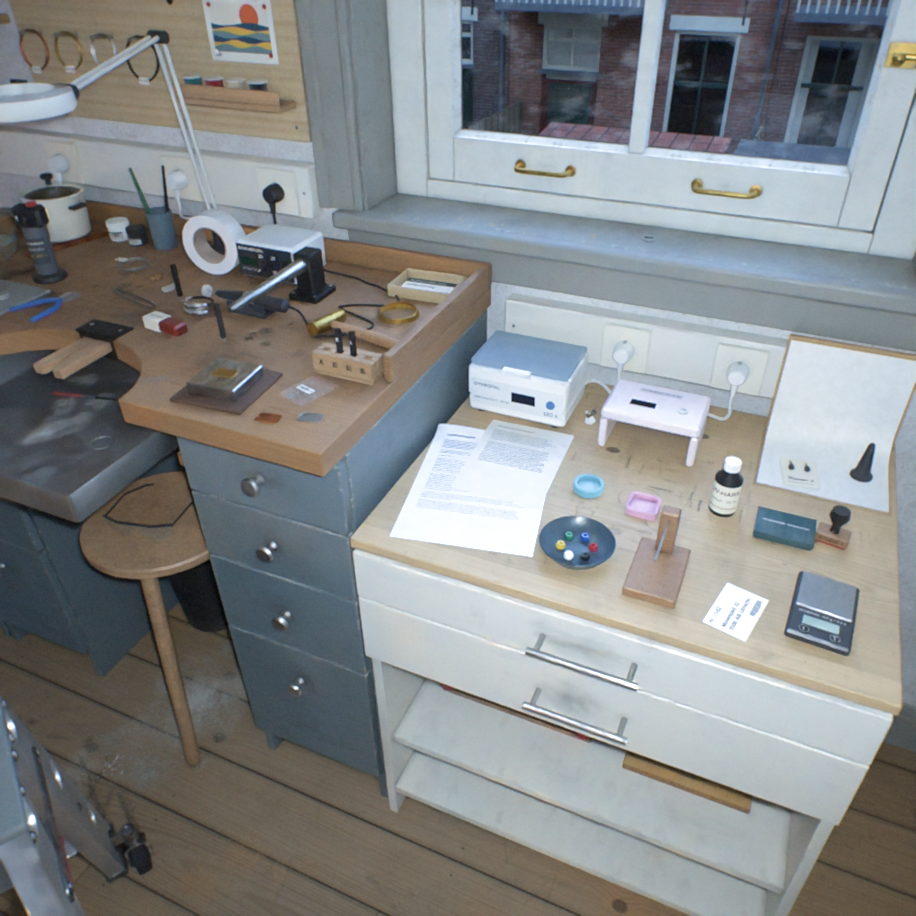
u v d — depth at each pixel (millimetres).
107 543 1406
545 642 1062
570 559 1064
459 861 1487
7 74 1693
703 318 1353
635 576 1023
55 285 1468
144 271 1522
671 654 976
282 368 1197
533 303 1434
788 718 954
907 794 1592
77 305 1393
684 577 1044
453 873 1468
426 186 1563
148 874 1471
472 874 1466
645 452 1283
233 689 1818
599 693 1074
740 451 1283
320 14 1320
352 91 1379
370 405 1110
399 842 1518
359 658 1311
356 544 1114
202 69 1470
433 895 1436
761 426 1344
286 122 1459
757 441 1307
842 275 1227
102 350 1280
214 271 1503
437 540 1106
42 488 1064
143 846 1443
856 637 956
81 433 1260
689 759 1073
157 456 1189
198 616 1922
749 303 1290
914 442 1320
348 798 1593
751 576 1044
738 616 984
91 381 1395
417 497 1188
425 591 1108
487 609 1074
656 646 981
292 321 1333
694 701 1006
